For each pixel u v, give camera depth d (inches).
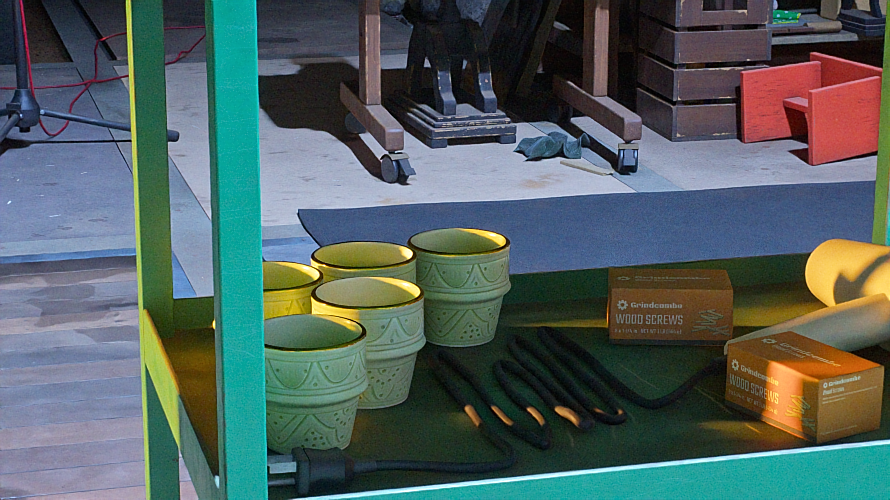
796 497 48.55
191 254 142.64
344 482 48.11
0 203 157.72
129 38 57.99
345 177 167.11
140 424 108.02
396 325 53.12
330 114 194.14
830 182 164.53
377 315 52.82
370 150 177.75
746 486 48.09
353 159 174.05
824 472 48.58
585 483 46.89
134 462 102.46
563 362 58.01
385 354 53.15
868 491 49.06
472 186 163.96
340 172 168.97
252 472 44.52
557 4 200.27
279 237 147.43
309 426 50.02
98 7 264.39
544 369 57.38
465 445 51.30
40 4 274.90
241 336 43.63
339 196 160.36
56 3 270.48
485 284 58.62
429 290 58.74
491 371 57.19
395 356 53.27
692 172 169.28
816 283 62.70
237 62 42.06
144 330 59.81
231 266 43.16
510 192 161.88
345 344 49.64
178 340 60.00
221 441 44.50
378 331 52.96
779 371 52.15
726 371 55.57
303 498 47.77
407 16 265.50
